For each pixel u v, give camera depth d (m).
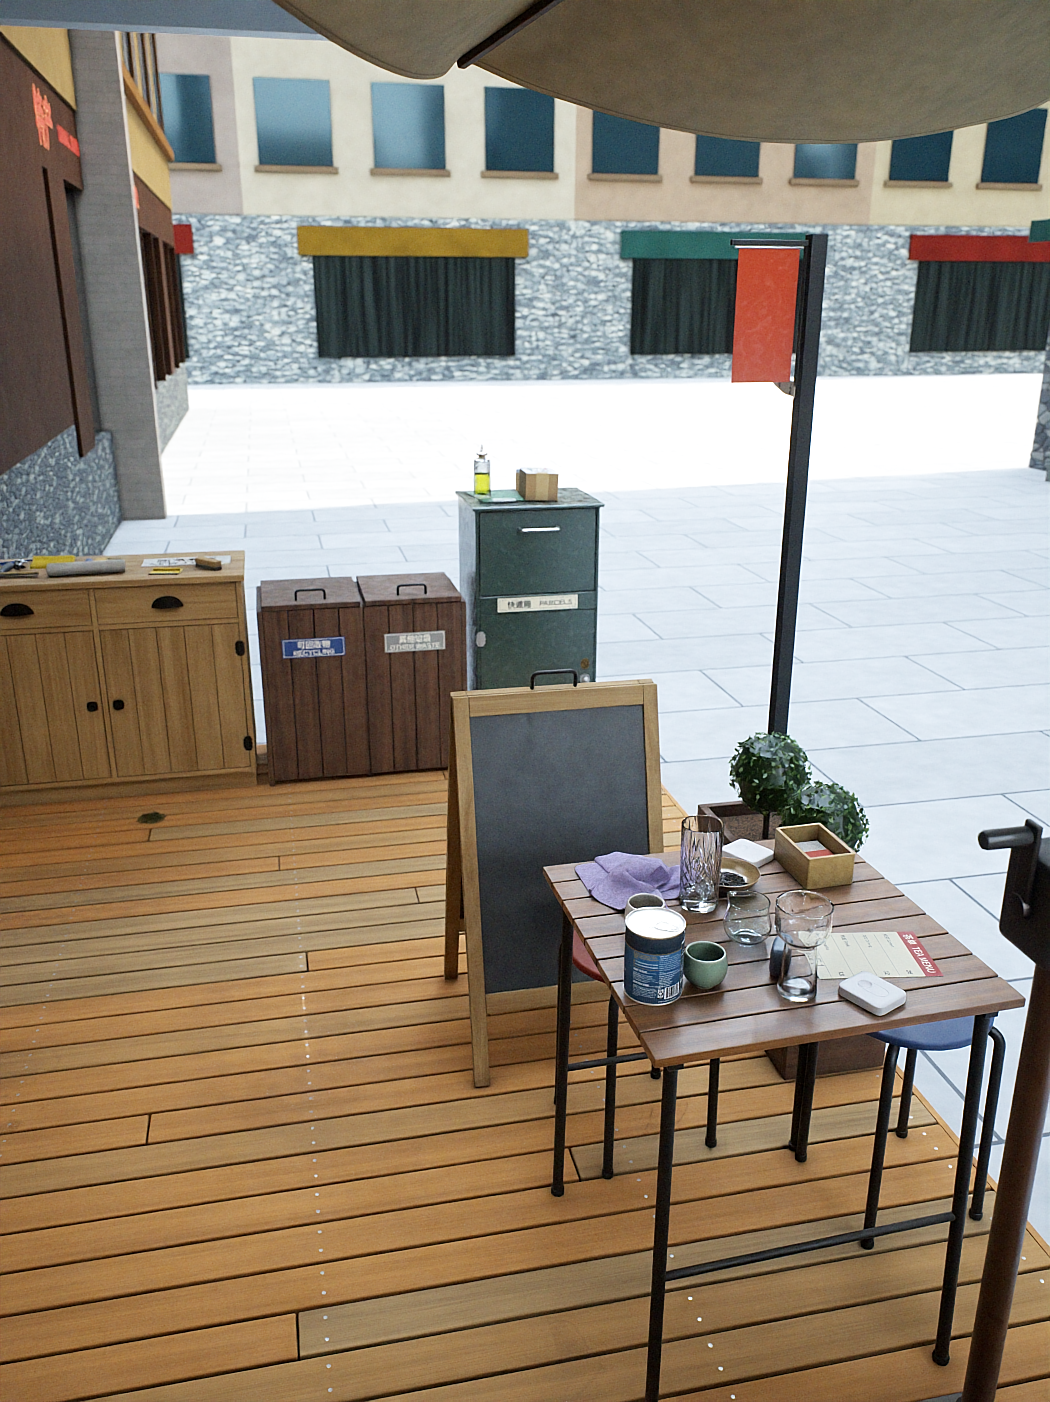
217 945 3.182
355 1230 2.210
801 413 2.777
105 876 3.561
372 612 4.085
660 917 1.694
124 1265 2.130
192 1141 2.444
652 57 1.564
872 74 1.569
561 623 4.276
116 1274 2.111
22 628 3.843
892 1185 2.326
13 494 5.964
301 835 3.835
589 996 2.642
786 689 3.015
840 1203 2.279
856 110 1.653
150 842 3.784
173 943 3.193
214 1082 2.627
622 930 1.870
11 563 3.979
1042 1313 2.034
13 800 4.048
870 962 1.779
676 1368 1.927
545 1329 2.000
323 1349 1.961
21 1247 2.171
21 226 6.685
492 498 4.213
